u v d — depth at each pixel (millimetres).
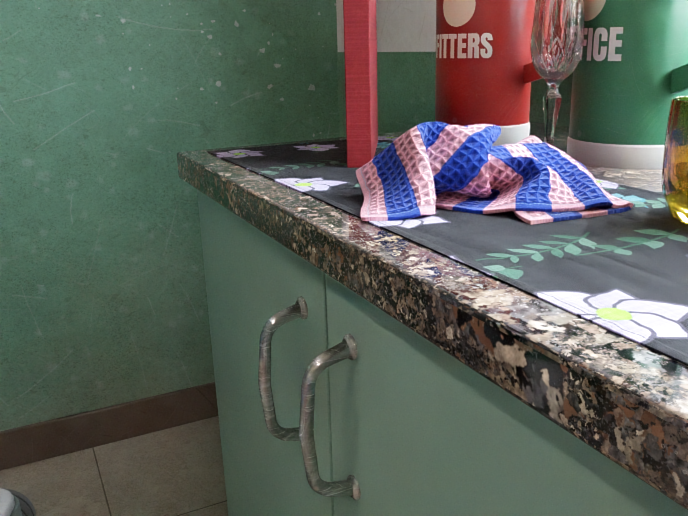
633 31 648
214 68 1596
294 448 693
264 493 829
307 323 602
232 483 981
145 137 1567
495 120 849
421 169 516
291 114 1712
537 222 481
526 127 877
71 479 1570
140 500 1492
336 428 580
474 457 393
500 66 829
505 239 446
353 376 530
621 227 468
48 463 1634
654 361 275
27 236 1508
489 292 356
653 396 248
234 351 847
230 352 866
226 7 1571
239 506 965
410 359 443
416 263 406
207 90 1603
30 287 1539
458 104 856
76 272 1577
